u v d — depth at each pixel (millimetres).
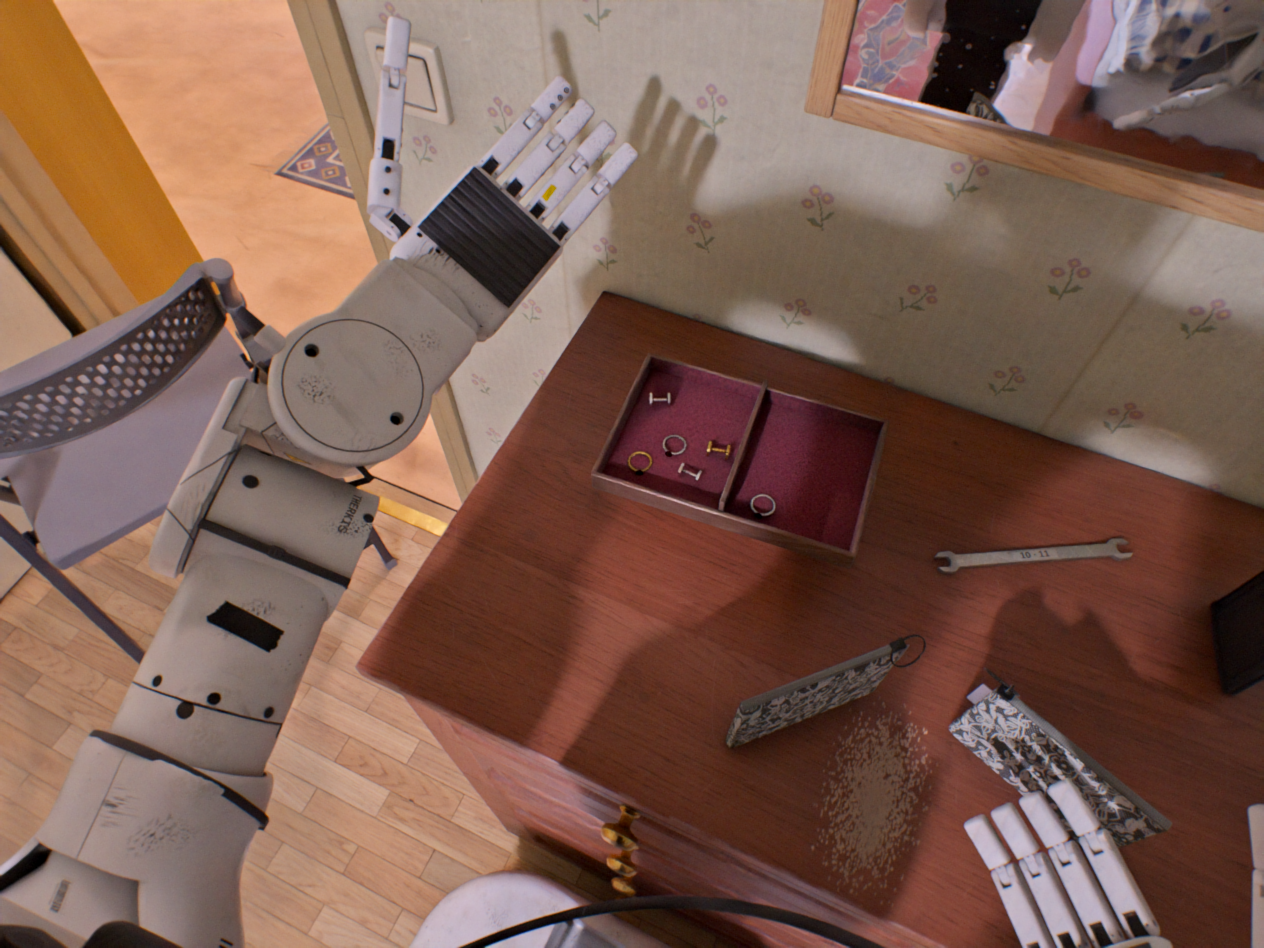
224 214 2326
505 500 754
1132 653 673
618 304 891
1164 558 722
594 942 1149
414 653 673
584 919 1024
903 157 637
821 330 818
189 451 1355
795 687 554
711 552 725
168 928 353
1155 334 664
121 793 363
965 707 649
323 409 412
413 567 1714
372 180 486
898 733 638
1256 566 717
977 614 692
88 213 1719
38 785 1471
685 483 679
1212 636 681
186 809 367
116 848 355
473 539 731
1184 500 755
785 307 814
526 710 647
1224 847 592
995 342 739
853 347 818
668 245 815
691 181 741
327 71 808
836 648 676
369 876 1392
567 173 537
